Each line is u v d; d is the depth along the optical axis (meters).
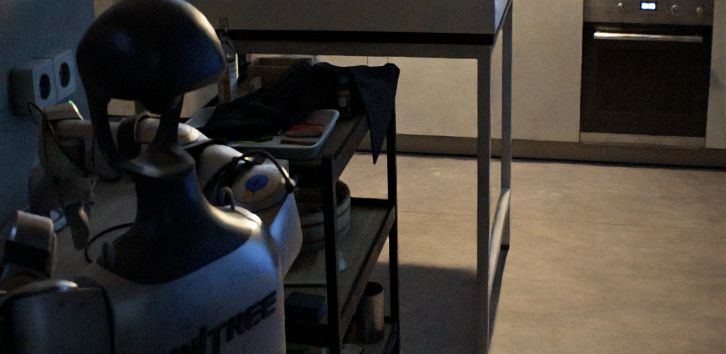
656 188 4.126
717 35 4.068
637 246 3.621
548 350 2.988
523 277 3.440
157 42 0.774
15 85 1.634
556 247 3.648
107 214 1.636
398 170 4.456
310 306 2.134
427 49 2.675
